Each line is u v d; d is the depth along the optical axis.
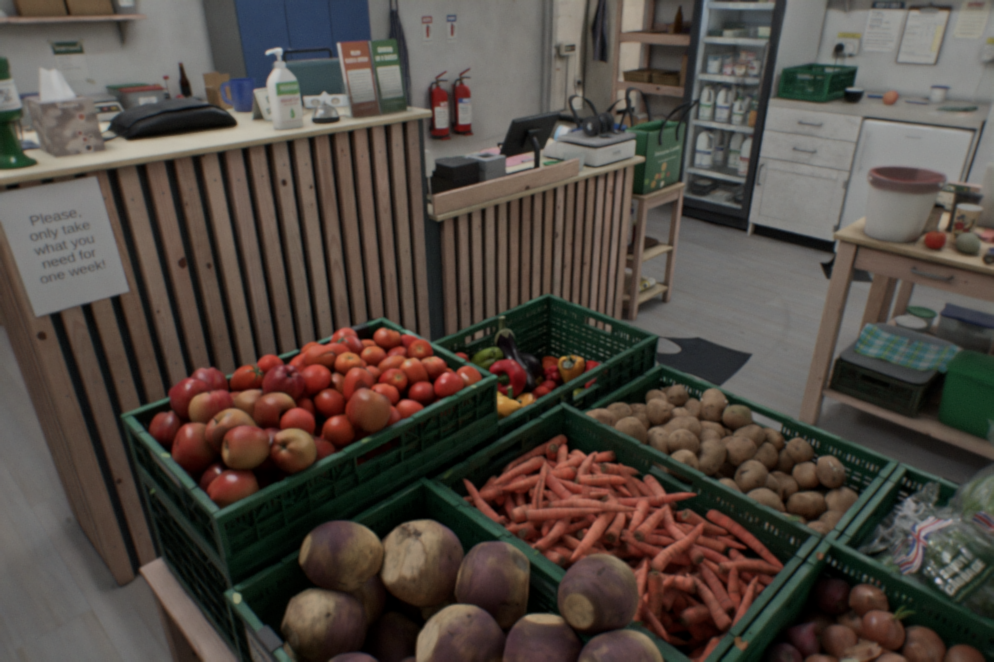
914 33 4.328
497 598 1.067
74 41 3.879
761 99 4.467
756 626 1.061
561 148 3.143
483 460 1.448
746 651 1.035
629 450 1.491
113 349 1.835
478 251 2.673
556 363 2.118
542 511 1.269
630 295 3.611
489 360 1.848
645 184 3.359
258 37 4.122
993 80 4.143
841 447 1.582
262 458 1.141
